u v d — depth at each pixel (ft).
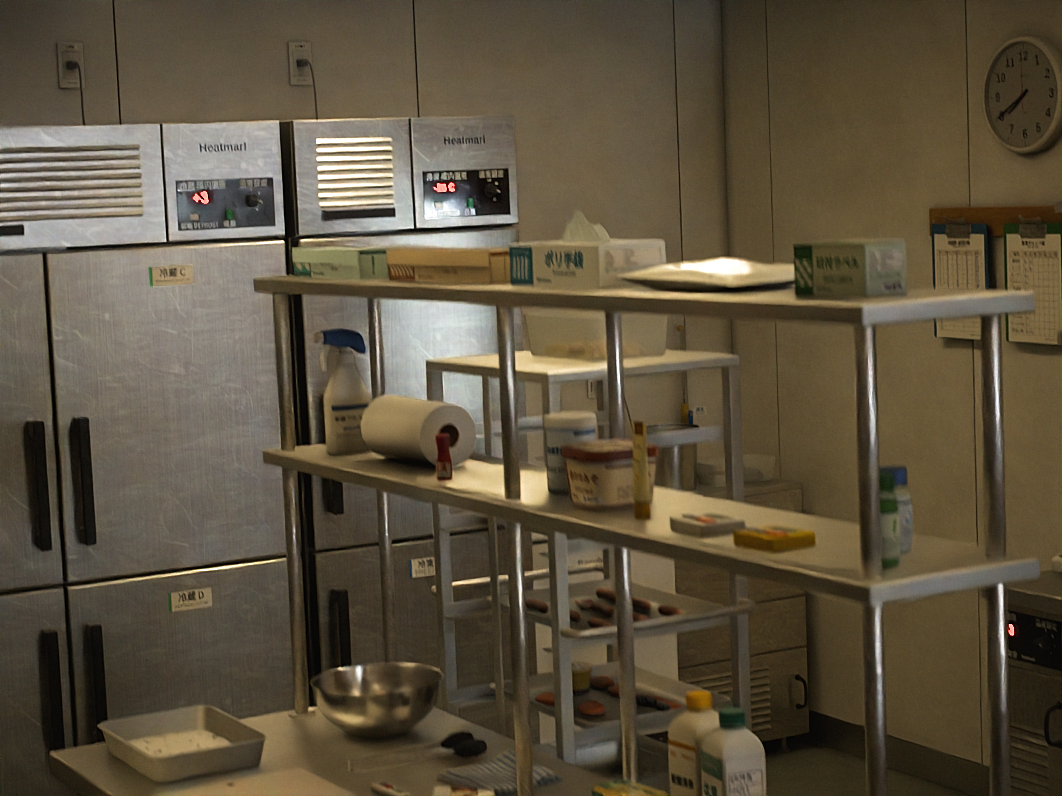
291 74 19.839
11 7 18.520
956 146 19.239
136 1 19.075
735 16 21.997
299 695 13.060
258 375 17.022
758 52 21.706
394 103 20.408
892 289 8.354
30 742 16.277
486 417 12.593
